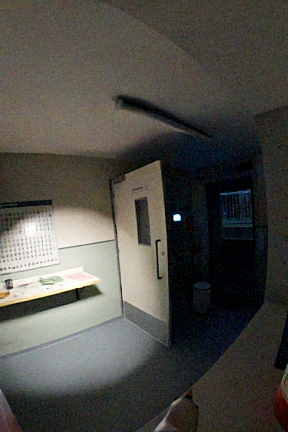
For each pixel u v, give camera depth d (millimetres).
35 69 750
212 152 2299
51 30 530
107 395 1328
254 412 160
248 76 242
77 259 2271
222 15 134
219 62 222
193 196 3449
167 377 1447
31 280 1972
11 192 1831
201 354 1657
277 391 162
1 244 1769
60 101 1082
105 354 1894
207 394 213
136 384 1420
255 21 129
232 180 2964
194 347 1791
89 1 415
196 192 3374
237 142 1884
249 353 270
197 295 2475
